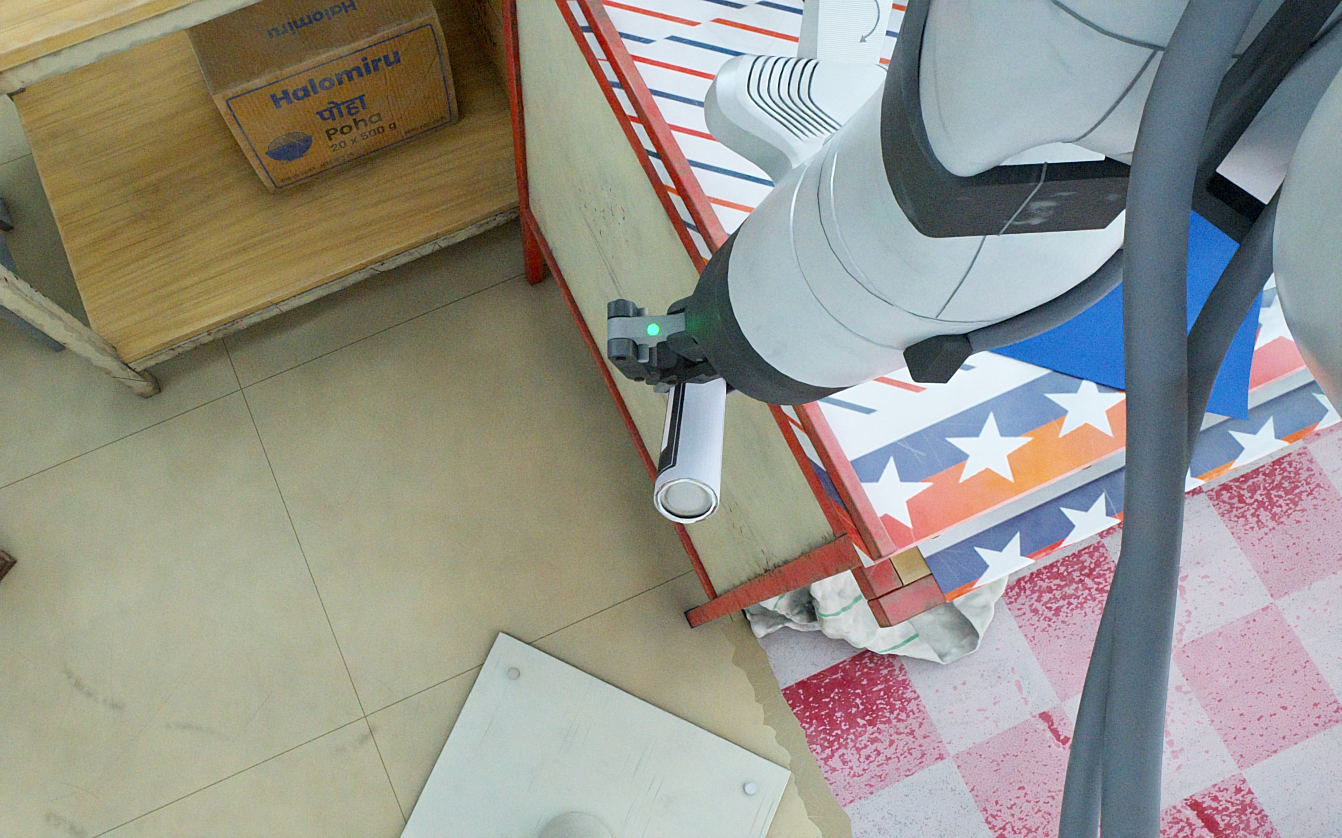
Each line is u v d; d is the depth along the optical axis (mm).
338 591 1351
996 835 1267
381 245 1333
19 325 1336
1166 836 1266
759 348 285
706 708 1309
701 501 388
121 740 1302
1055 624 1336
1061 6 114
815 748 1296
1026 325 215
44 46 759
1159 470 112
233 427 1412
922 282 200
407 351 1440
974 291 195
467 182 1357
